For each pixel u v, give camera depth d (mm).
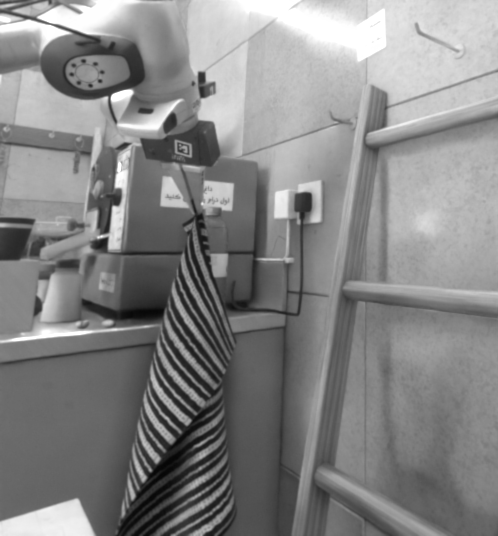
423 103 730
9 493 623
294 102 1030
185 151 717
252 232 1019
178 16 613
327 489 578
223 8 1423
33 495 639
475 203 632
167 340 739
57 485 658
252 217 1024
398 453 679
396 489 673
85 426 690
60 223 2119
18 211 2200
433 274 671
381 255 758
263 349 899
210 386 739
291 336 923
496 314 483
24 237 740
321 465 605
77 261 838
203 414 731
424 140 718
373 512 514
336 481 571
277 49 1123
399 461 676
